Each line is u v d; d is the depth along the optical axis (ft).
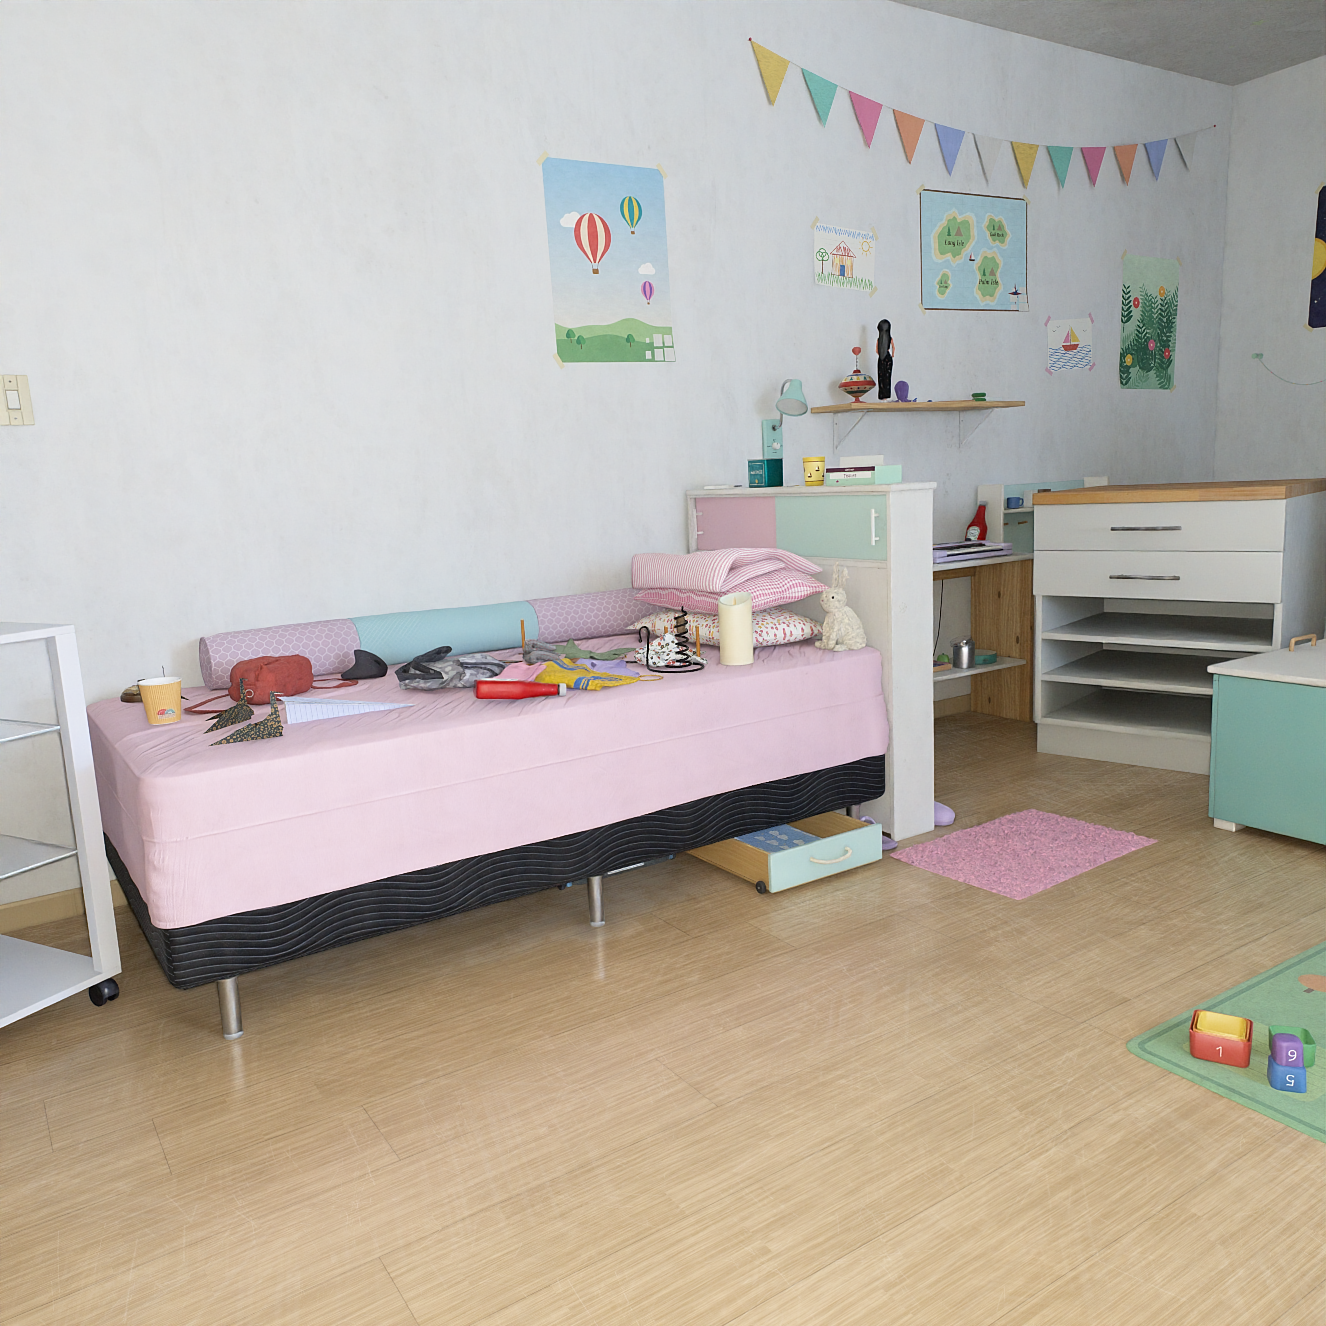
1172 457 17.288
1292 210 16.479
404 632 10.075
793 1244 4.993
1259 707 9.641
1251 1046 6.342
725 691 8.857
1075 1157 5.519
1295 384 16.743
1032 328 15.163
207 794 6.734
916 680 10.070
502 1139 5.882
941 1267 4.816
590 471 11.621
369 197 10.045
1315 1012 6.795
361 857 7.327
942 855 9.713
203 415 9.486
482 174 10.603
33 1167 5.883
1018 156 14.532
